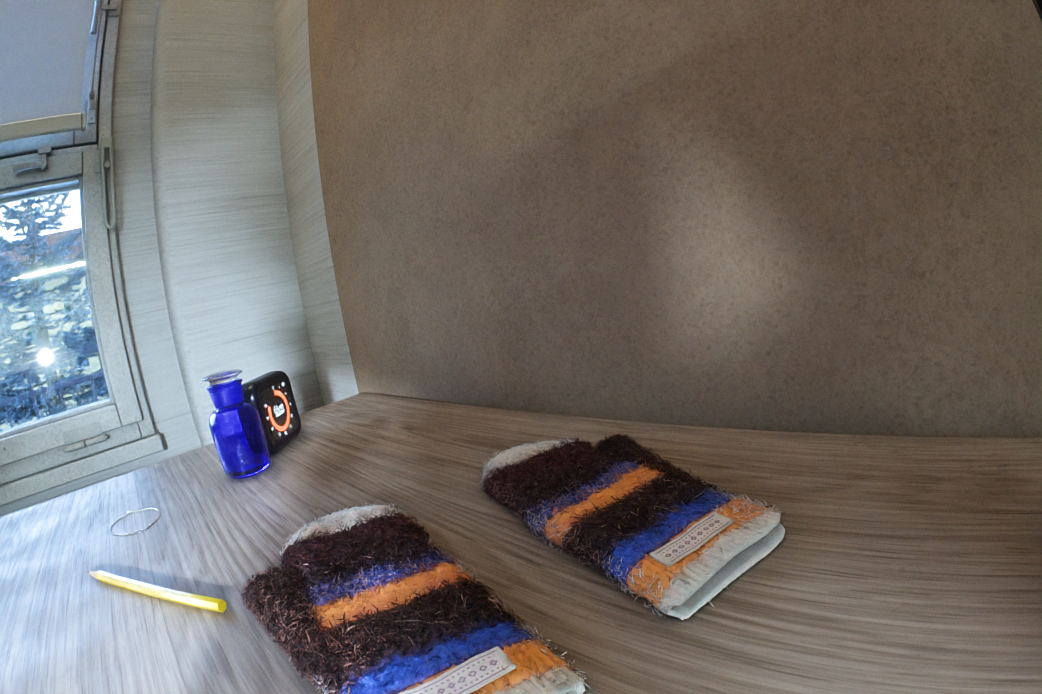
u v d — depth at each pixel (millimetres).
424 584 204
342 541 253
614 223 415
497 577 227
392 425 542
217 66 722
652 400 432
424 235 595
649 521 231
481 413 537
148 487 406
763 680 126
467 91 490
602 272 436
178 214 702
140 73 651
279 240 870
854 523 197
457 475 371
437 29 496
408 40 533
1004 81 166
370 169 646
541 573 225
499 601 195
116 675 136
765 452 307
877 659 113
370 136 630
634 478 283
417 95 545
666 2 320
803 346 327
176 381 771
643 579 190
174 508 348
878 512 198
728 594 179
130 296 696
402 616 181
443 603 188
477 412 544
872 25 221
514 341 532
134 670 143
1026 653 74
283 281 880
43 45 421
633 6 340
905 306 265
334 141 701
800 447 299
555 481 298
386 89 584
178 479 427
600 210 421
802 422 339
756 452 310
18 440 480
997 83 171
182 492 388
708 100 327
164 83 643
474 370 590
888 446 260
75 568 229
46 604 177
